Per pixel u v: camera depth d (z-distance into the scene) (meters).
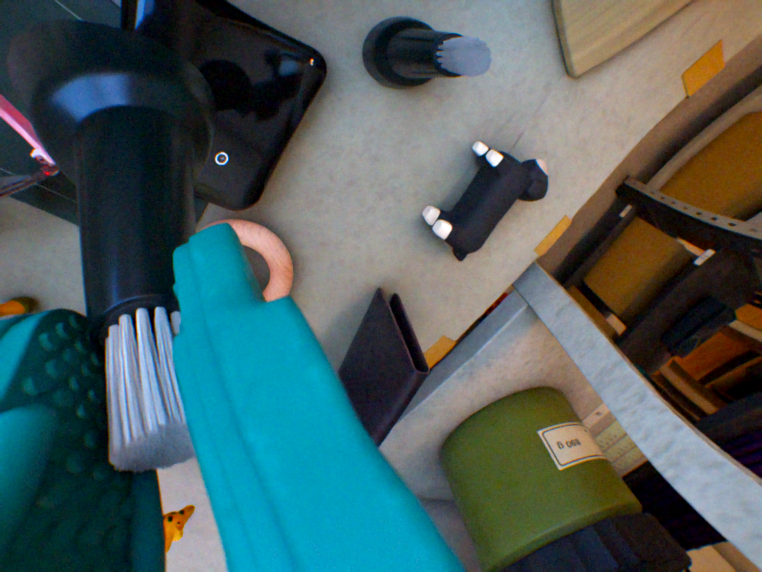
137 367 0.051
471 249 0.291
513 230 0.333
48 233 0.236
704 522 0.909
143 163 0.071
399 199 0.293
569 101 0.270
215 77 0.186
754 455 0.900
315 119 0.244
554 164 0.303
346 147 0.261
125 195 0.064
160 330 0.054
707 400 1.940
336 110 0.244
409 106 0.253
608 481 0.349
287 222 0.283
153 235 0.062
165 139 0.080
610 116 0.285
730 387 2.770
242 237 0.257
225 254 0.051
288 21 0.201
